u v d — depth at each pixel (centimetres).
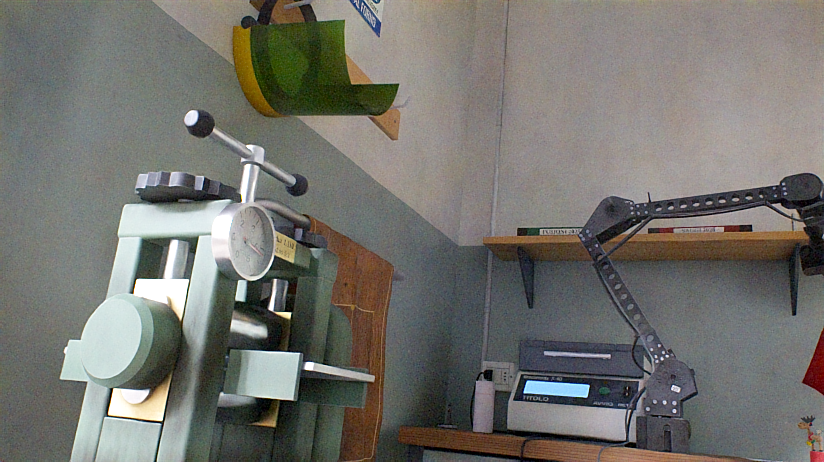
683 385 139.1
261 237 57.6
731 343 181.1
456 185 219.9
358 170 157.3
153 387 52.9
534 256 203.0
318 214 140.4
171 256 57.1
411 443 155.3
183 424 50.9
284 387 52.0
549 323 201.3
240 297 71.3
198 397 51.5
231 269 53.3
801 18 199.2
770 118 194.2
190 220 56.3
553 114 220.9
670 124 205.0
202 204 56.3
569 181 212.0
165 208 57.8
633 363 159.3
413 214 186.6
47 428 81.6
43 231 81.7
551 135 218.9
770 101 195.6
